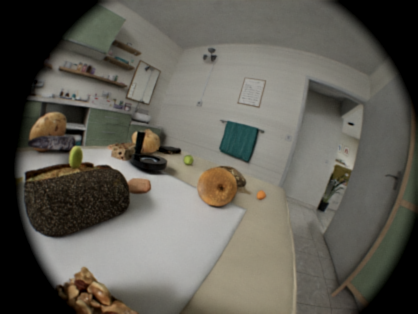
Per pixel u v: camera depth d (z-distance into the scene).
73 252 0.056
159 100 2.316
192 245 0.137
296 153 2.611
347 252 0.721
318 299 0.475
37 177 0.053
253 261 0.134
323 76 1.245
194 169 0.466
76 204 0.079
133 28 1.077
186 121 2.193
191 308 0.064
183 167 0.450
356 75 0.981
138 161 0.274
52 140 0.134
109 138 1.304
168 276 0.088
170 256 0.112
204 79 2.003
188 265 0.108
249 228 0.206
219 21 1.208
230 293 0.086
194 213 0.206
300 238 1.311
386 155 0.575
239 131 1.752
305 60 1.312
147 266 0.089
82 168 0.111
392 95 0.423
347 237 0.844
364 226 0.656
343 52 0.849
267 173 1.726
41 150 0.137
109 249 0.085
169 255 0.112
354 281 0.384
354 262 0.553
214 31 1.467
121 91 1.552
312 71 1.304
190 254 0.123
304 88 1.387
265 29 1.164
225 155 1.951
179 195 0.249
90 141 1.075
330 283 0.600
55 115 0.149
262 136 1.718
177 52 2.078
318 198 2.439
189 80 2.127
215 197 0.219
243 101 1.764
